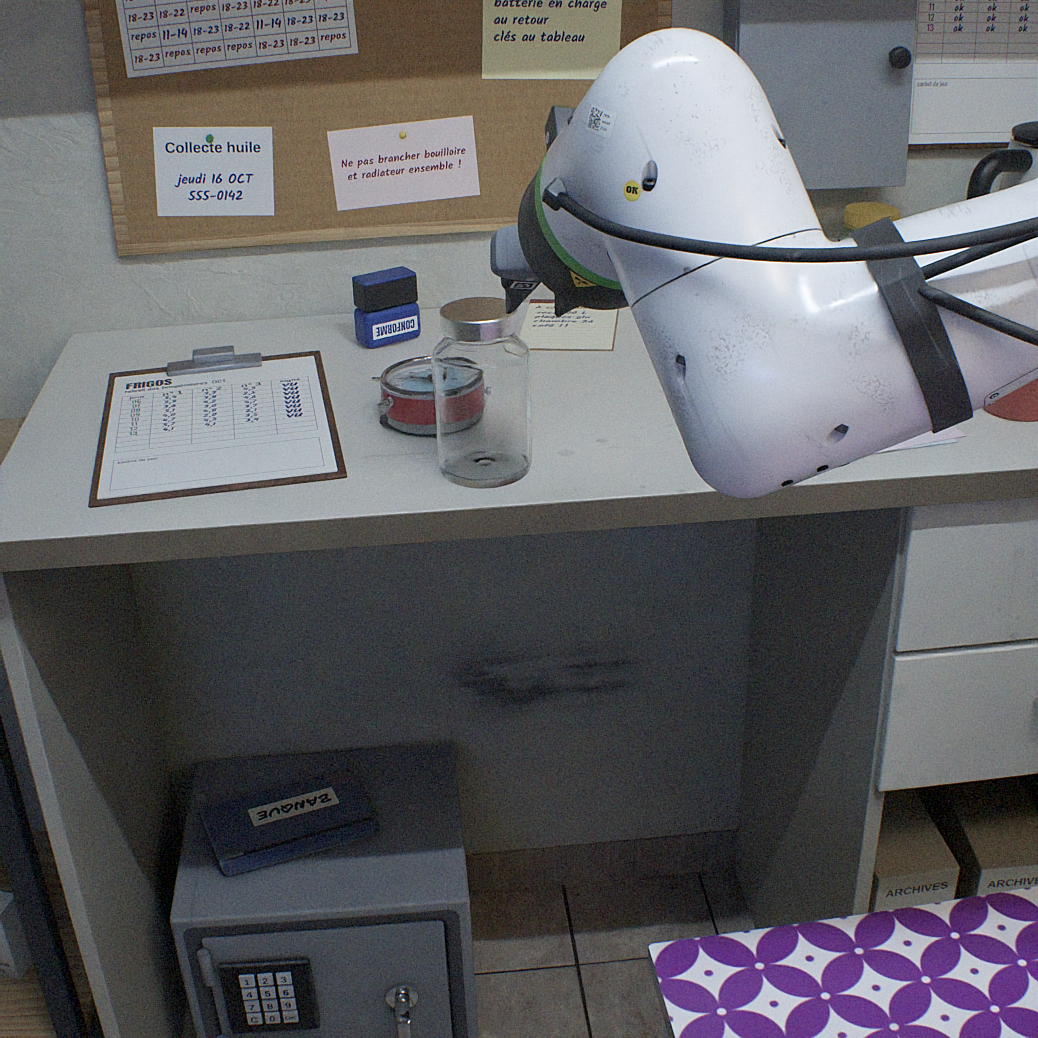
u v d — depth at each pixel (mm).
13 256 1557
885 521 1291
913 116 1557
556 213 747
